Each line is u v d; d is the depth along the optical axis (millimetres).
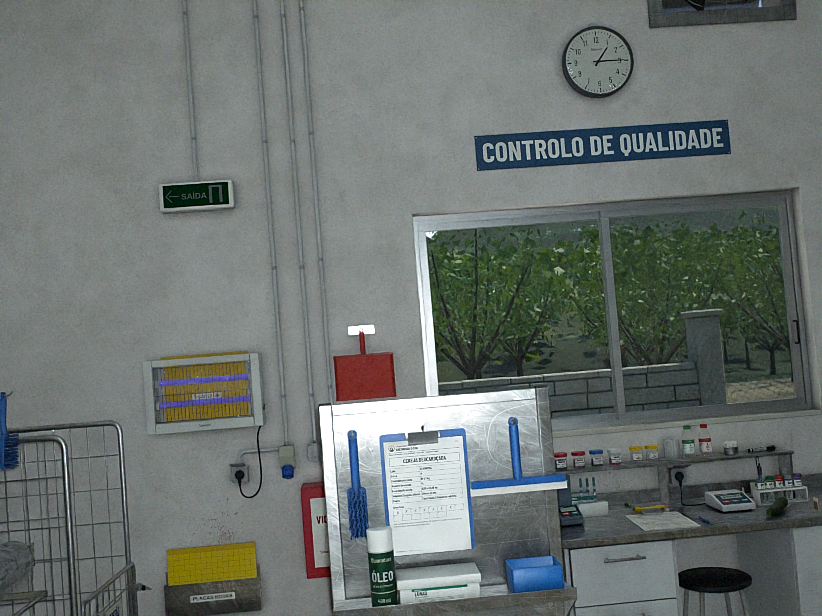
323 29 4134
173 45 4089
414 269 4103
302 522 4016
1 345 3977
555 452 4098
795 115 4246
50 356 3988
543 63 4187
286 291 4063
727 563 4119
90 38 4069
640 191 4183
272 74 4109
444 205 4126
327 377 4055
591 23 4207
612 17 4217
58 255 4012
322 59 4126
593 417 4243
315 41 4129
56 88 4049
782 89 4249
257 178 4081
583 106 4188
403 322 4087
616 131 4187
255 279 4058
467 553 2302
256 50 4095
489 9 4185
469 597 2156
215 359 3921
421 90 4146
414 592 2148
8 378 3972
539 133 4165
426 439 2274
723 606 4108
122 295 4019
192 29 4098
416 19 4162
